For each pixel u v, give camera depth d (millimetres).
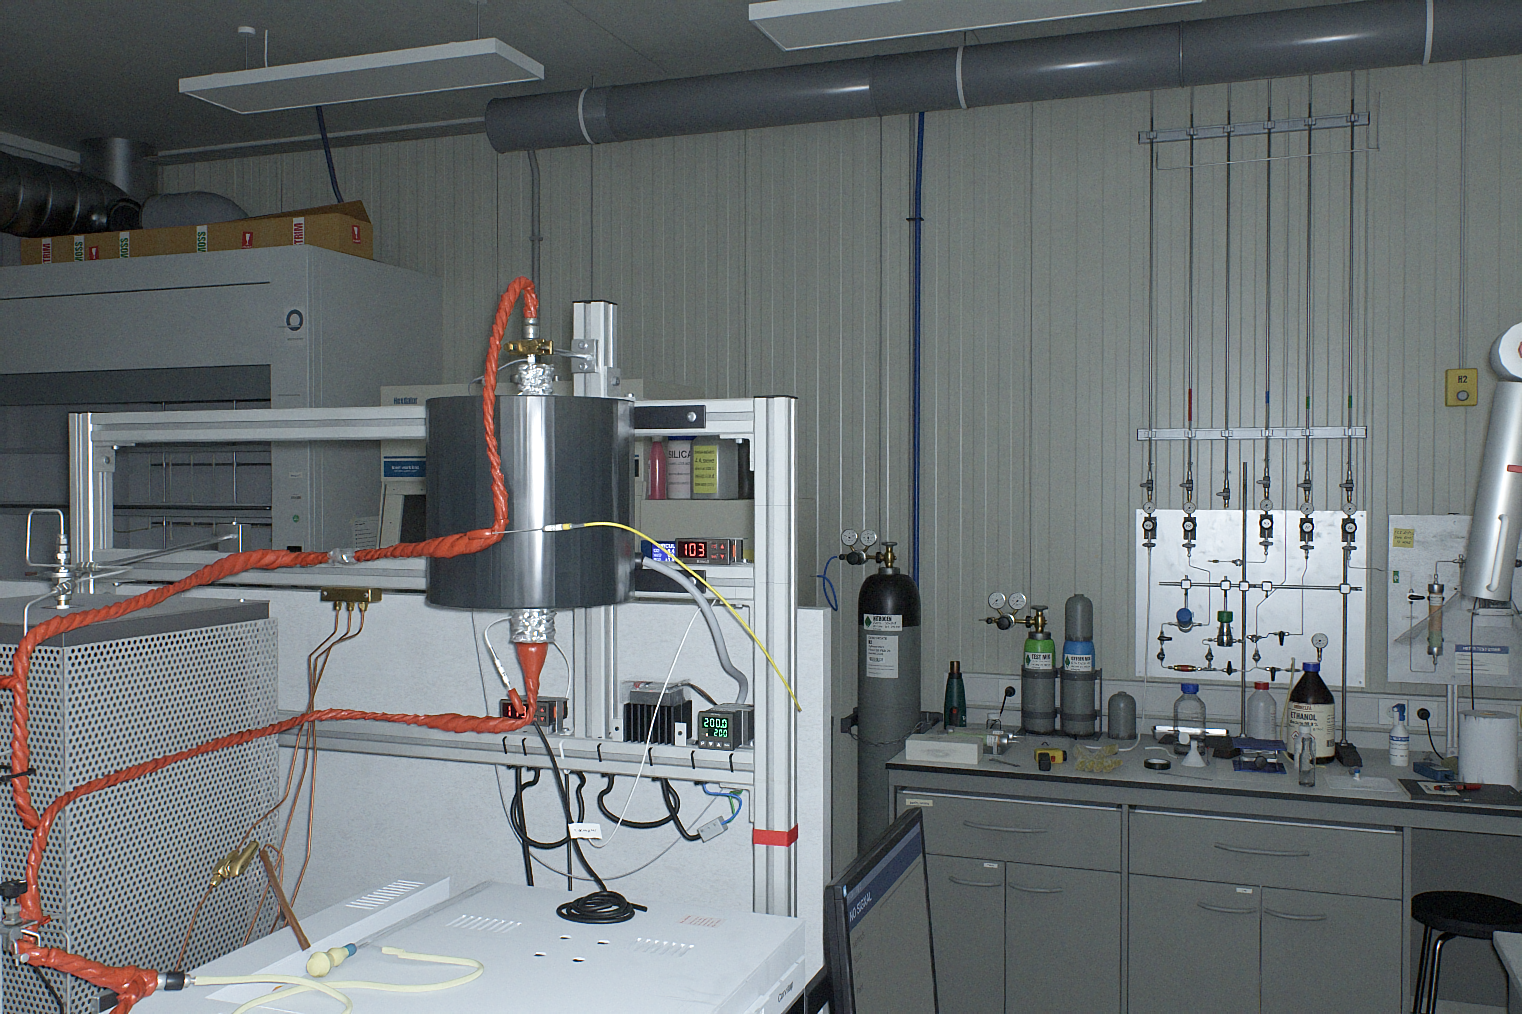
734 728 1706
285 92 4447
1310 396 4545
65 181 5655
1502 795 3752
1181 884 3962
